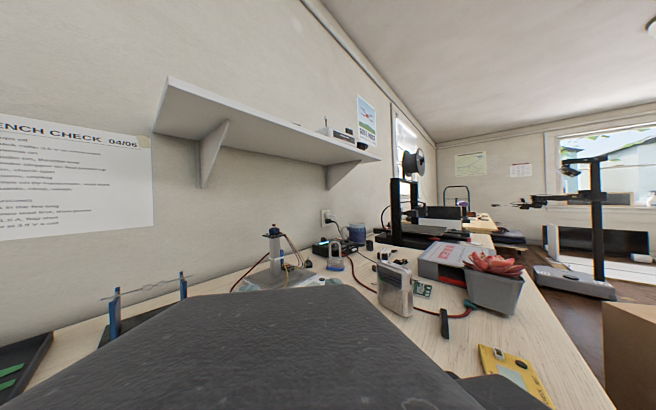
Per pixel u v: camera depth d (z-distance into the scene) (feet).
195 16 1.595
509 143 9.075
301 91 2.561
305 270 1.606
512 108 6.830
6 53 0.940
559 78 5.089
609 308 1.687
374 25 3.400
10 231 0.933
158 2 1.407
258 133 1.416
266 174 2.091
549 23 3.429
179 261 1.459
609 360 1.698
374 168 4.351
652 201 6.579
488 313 1.066
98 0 1.179
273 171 2.165
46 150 1.018
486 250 1.754
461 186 9.834
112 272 1.190
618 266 5.829
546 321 0.991
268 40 2.166
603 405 0.596
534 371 0.684
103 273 1.162
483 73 4.814
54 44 1.049
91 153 1.138
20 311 0.948
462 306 1.138
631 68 4.733
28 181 0.975
